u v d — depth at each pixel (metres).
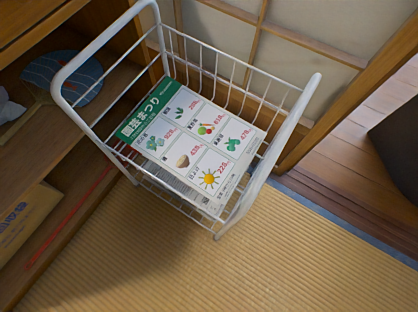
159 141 0.589
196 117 0.618
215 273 0.818
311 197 0.925
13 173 0.583
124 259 0.835
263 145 0.856
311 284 0.807
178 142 0.589
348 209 0.911
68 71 0.402
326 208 0.909
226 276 0.815
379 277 0.818
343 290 0.801
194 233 0.870
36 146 0.612
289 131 0.354
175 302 0.784
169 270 0.821
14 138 0.621
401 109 0.856
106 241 0.858
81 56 0.412
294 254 0.844
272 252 0.846
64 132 0.629
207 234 0.869
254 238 0.864
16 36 0.378
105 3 0.578
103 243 0.855
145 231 0.872
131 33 0.616
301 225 0.883
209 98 0.807
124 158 0.539
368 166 0.978
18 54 0.391
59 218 0.817
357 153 1.001
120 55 0.737
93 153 0.915
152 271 0.820
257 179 0.324
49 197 0.782
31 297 0.790
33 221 0.771
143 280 0.809
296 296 0.793
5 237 0.702
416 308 0.786
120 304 0.781
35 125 0.637
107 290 0.797
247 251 0.847
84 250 0.846
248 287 0.802
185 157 0.572
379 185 0.946
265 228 0.879
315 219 0.892
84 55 0.414
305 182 0.949
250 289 0.800
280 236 0.868
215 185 0.544
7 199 0.557
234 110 0.781
